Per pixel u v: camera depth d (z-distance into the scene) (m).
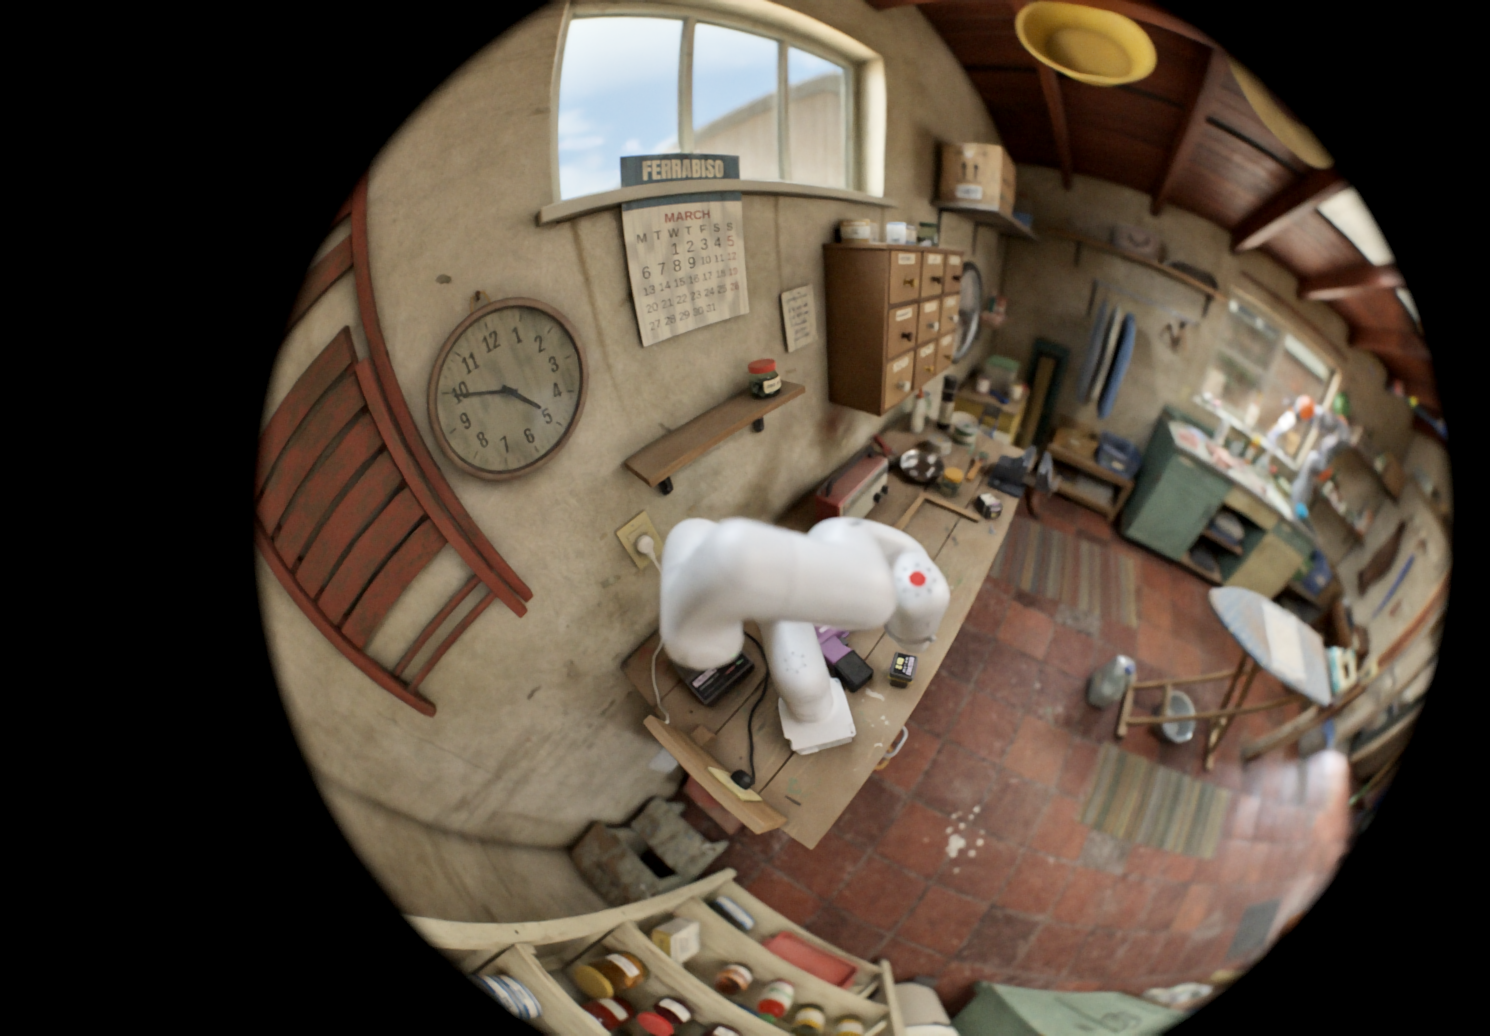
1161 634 1.531
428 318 0.145
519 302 0.242
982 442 1.328
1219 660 1.305
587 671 0.589
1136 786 0.953
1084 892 0.643
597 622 0.589
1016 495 1.079
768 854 0.923
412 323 0.124
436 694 0.246
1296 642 0.509
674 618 0.258
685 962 0.316
